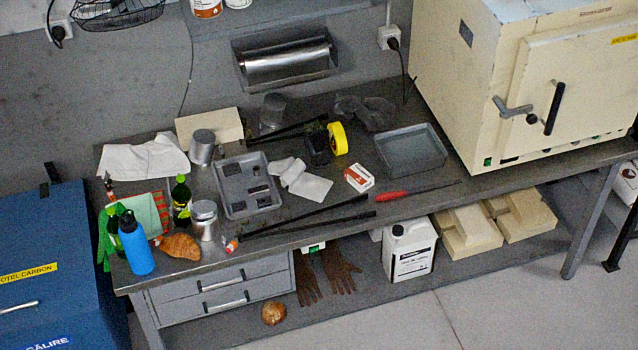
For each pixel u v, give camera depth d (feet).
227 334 9.313
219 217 7.866
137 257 7.132
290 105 9.040
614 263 10.544
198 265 7.450
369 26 8.714
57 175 8.450
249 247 7.591
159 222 7.762
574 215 11.338
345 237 10.315
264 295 8.354
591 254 10.839
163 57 8.118
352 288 9.710
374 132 8.695
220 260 7.487
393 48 8.653
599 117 7.662
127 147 8.464
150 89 8.382
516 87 6.993
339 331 10.051
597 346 9.827
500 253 10.081
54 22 7.195
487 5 6.713
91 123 8.472
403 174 8.170
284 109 8.617
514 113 7.066
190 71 8.356
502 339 9.923
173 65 8.238
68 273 7.587
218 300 8.139
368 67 9.191
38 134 8.350
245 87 8.802
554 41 6.607
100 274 8.061
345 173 8.119
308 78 8.349
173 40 7.997
